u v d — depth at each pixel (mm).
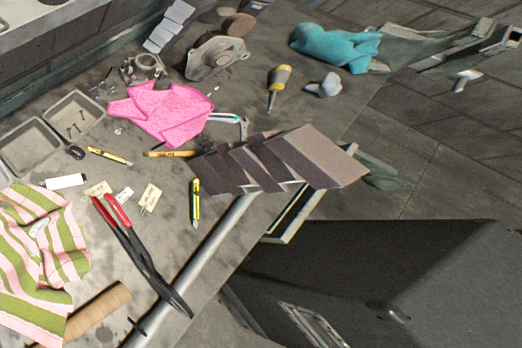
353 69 572
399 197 1255
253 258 925
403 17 1285
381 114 1539
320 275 693
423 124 1429
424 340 487
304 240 887
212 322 1003
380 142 1431
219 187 407
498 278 539
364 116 1535
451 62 496
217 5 756
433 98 1349
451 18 1177
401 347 519
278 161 308
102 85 586
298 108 530
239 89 565
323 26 682
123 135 506
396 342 523
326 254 764
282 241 403
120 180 452
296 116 518
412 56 531
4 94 496
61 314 338
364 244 730
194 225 399
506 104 1183
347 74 580
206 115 491
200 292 354
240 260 375
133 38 663
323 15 1517
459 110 1302
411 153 1387
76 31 471
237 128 507
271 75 571
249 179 343
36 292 315
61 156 484
